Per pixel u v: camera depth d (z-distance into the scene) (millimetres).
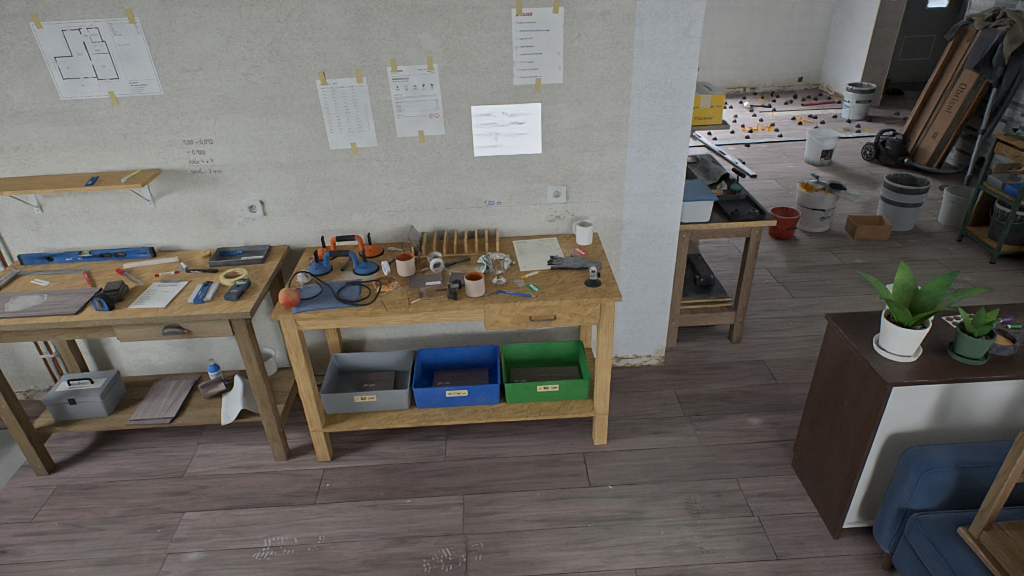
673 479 2732
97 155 2682
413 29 2488
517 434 3000
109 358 3222
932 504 2061
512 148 2758
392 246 2925
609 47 2561
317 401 2732
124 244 2900
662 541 2465
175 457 2941
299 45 2497
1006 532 1932
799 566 2354
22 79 2511
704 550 2425
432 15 2465
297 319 2492
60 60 2481
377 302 2497
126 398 2989
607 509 2605
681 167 2844
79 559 2482
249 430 3083
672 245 3049
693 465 2798
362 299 2506
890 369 2099
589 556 2417
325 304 2491
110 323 2423
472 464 2844
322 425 2789
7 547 2539
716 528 2509
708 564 2372
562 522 2557
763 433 2956
